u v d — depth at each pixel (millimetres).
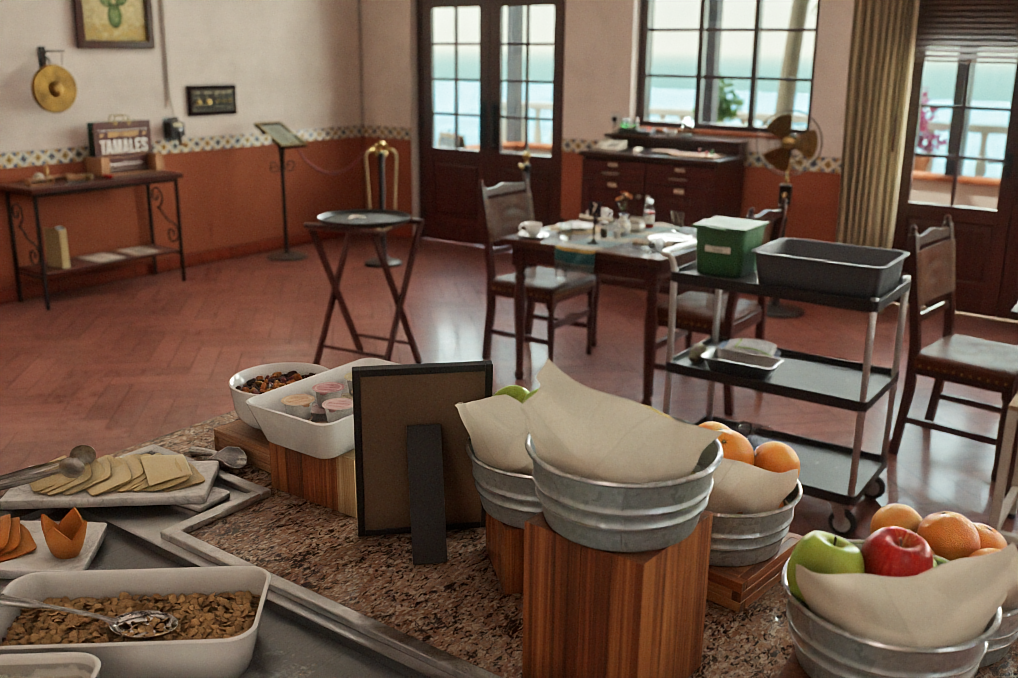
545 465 1009
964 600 870
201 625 1181
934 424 4003
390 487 1443
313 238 4941
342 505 1540
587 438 964
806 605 1041
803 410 4656
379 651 1182
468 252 8300
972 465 4034
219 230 7810
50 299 6576
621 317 6286
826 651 948
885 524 1242
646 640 1030
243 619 1196
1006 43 5794
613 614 1029
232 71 7645
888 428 3637
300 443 1502
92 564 1398
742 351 3696
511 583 1312
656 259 4367
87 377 5001
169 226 7417
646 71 7285
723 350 3706
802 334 5947
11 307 6359
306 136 8390
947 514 1201
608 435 954
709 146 6962
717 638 1220
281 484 1616
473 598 1305
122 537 1479
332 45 8457
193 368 5167
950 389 4975
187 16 7223
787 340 5816
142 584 1243
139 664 1099
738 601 1273
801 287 3345
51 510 1550
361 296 6750
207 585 1251
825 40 6362
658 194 6775
